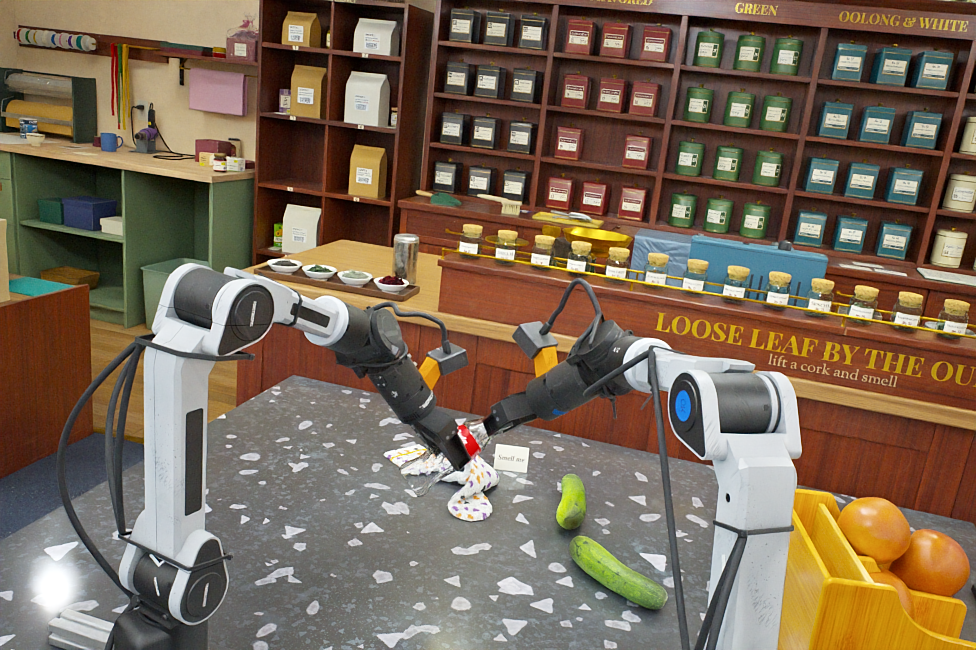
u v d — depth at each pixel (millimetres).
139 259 4387
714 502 1467
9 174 4338
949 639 857
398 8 3876
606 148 4037
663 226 3867
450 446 1080
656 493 1476
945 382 1671
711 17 3585
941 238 3583
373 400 1755
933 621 947
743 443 661
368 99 4030
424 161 4114
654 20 3836
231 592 1062
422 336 1993
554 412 993
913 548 964
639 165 3854
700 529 1365
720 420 671
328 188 4189
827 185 3637
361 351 981
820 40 3494
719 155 3765
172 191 4552
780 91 3758
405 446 1550
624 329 1832
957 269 3561
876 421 1743
